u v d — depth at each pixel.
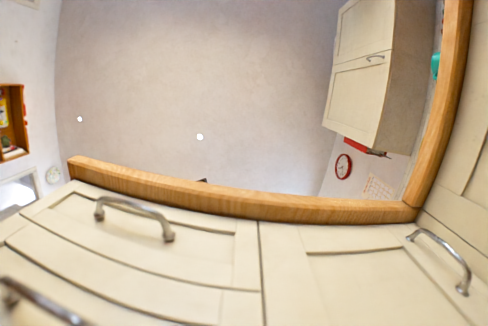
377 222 0.308
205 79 1.710
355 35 1.022
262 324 0.131
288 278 0.190
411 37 0.651
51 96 1.731
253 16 1.533
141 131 1.866
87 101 1.790
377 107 0.801
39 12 1.222
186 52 1.643
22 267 0.113
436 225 0.247
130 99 1.777
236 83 1.712
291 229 0.288
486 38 0.165
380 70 0.777
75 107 1.813
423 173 0.284
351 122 1.058
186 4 1.509
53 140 1.870
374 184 1.107
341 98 1.215
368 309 0.143
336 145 1.777
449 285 0.143
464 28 0.193
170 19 1.553
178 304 0.140
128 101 1.783
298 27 1.543
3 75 1.048
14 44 1.075
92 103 1.796
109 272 0.152
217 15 1.539
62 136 1.924
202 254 0.223
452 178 0.235
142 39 1.607
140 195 0.304
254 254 0.227
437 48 0.622
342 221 0.306
